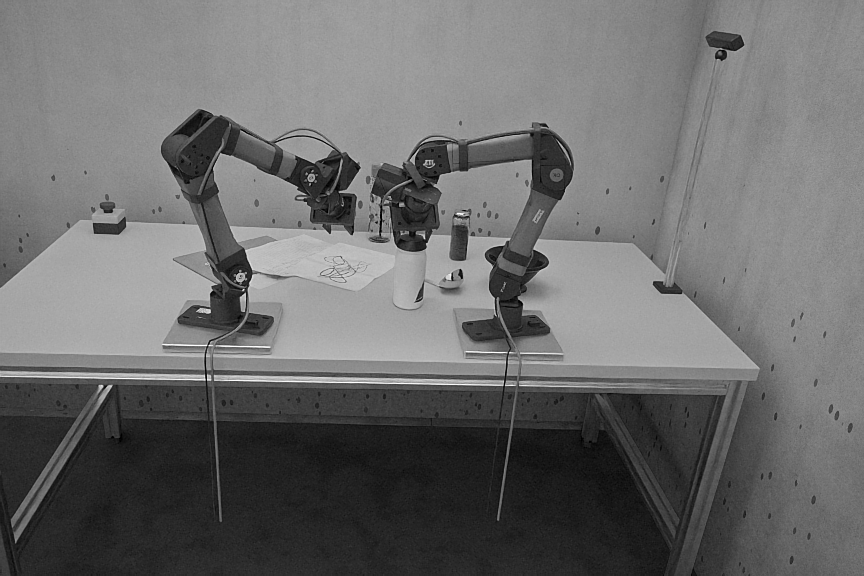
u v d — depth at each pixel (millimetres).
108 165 2115
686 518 1721
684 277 2112
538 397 2558
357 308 1633
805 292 1524
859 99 1380
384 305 1659
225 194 2175
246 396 2474
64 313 1500
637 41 2071
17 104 2027
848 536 1358
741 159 1814
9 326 1431
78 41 1969
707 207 1986
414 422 2529
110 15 1948
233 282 1409
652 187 2259
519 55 2065
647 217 2300
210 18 1968
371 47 2028
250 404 2489
